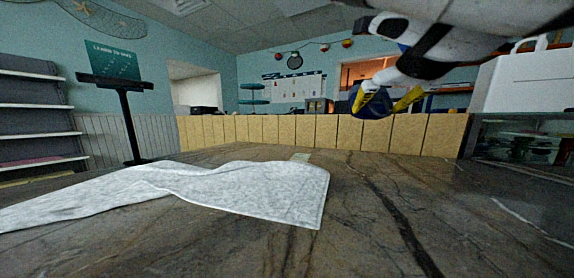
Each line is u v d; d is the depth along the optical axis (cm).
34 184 40.0
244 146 89.2
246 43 293.6
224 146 89.4
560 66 60.2
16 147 142.1
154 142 238.1
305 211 27.7
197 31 251.5
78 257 19.2
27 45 143.8
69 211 27.0
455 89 181.8
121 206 30.0
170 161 58.9
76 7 160.3
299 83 299.9
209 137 138.5
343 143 88.4
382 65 425.2
